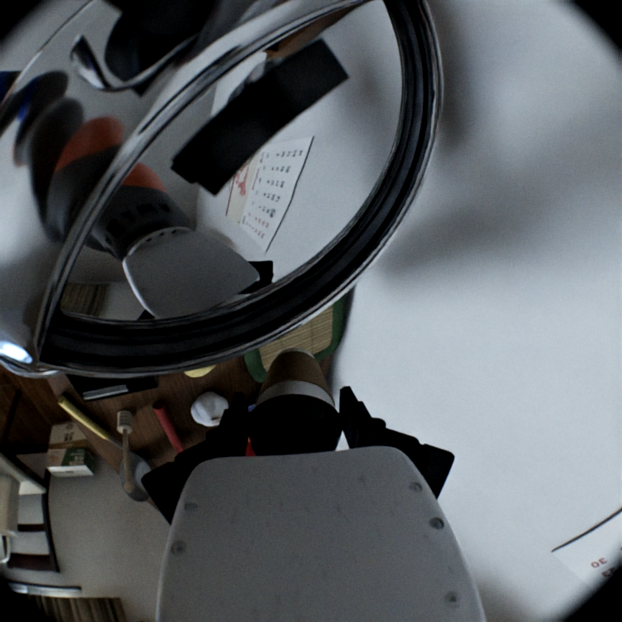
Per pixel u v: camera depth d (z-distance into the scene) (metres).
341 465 0.085
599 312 0.099
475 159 0.171
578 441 0.105
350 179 0.081
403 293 0.280
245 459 0.090
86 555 0.448
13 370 0.062
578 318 0.116
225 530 0.053
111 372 0.064
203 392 0.297
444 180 0.206
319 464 0.086
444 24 0.125
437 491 0.077
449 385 0.234
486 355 0.195
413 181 0.100
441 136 0.193
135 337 0.075
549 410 0.136
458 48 0.131
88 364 0.060
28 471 0.502
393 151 0.088
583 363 0.111
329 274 0.112
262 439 0.138
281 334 0.095
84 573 0.359
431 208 0.227
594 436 0.092
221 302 0.083
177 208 0.056
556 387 0.132
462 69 0.141
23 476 0.446
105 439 0.240
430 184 0.221
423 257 0.248
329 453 0.094
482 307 0.196
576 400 0.114
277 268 0.087
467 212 0.193
